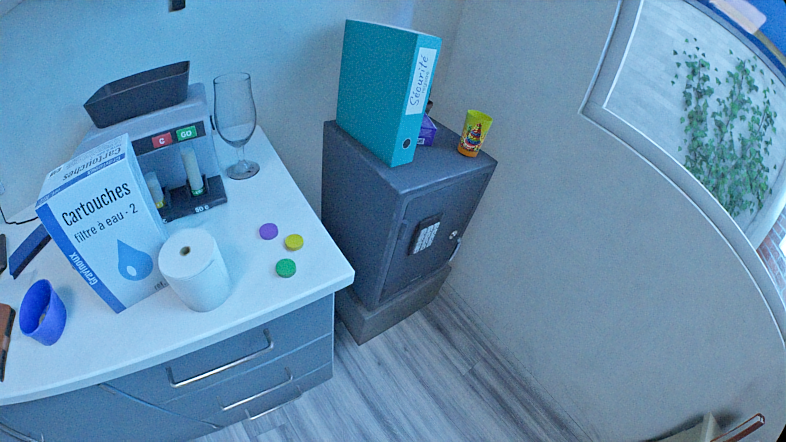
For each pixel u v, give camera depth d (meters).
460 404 0.966
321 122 0.814
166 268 0.234
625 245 0.597
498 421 0.906
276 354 0.498
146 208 0.223
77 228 0.156
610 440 0.637
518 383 1.050
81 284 0.235
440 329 1.244
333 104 0.797
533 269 0.920
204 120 0.323
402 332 1.206
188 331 0.259
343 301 1.065
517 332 1.054
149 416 0.348
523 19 0.643
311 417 0.848
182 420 0.451
